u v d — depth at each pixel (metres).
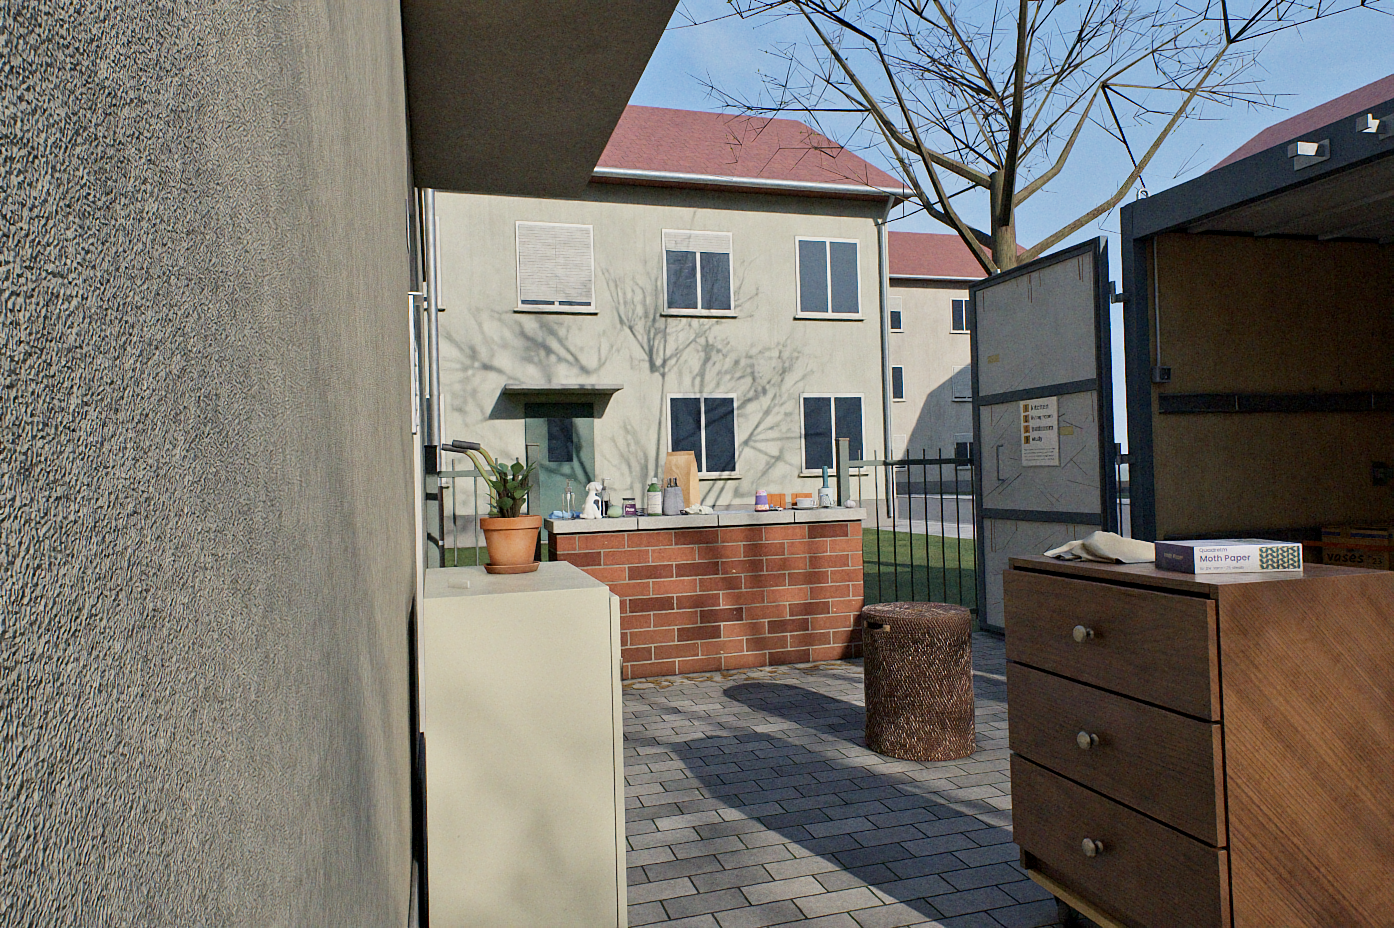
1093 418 4.475
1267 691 1.510
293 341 0.368
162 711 0.184
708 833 2.540
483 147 3.534
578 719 1.669
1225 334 4.513
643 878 2.270
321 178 0.482
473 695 1.616
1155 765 1.601
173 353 0.198
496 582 1.817
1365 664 1.573
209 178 0.235
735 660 4.651
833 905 2.103
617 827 1.688
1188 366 4.443
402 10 2.509
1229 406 4.507
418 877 1.639
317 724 0.415
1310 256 4.681
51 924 0.131
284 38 0.369
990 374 5.286
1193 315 4.459
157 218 0.189
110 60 0.164
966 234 7.721
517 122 3.297
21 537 0.124
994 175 8.170
